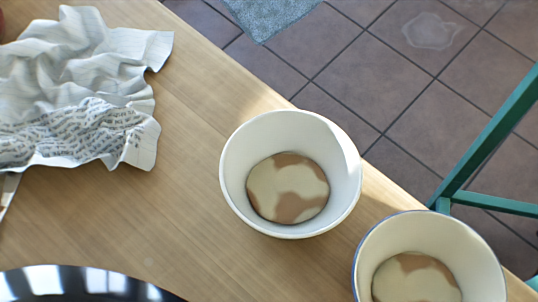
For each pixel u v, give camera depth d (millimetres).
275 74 1540
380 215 506
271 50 1578
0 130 506
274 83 1526
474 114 1516
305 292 471
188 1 1641
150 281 468
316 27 1623
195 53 576
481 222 1373
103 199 498
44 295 346
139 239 484
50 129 520
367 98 1521
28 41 527
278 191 478
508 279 485
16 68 522
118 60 553
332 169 499
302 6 485
